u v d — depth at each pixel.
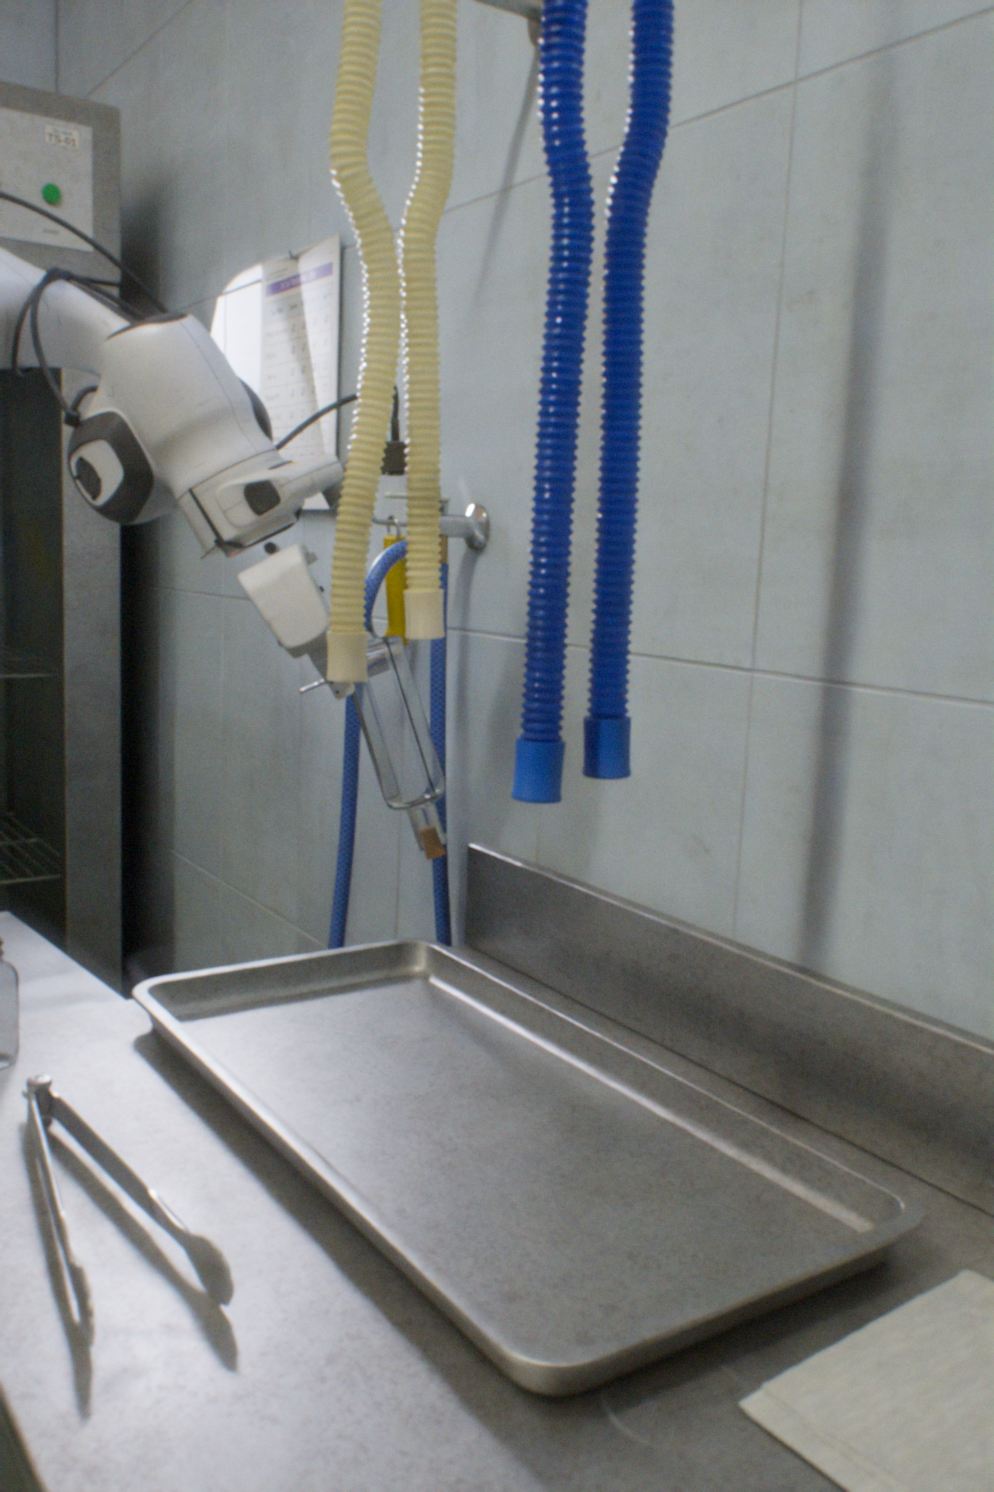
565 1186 0.754
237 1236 0.692
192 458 0.941
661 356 0.974
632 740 1.025
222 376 0.946
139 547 2.000
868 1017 0.816
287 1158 0.772
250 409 0.969
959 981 0.779
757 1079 0.902
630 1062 0.895
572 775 1.094
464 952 1.196
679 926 0.965
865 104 0.804
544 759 0.700
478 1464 0.528
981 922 0.764
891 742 0.812
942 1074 0.771
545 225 1.086
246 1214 0.715
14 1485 0.542
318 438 1.444
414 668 1.308
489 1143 0.805
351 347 1.386
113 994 1.169
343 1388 0.571
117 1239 0.684
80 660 1.778
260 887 1.669
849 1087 0.832
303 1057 0.926
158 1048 0.942
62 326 1.085
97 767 1.814
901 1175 0.794
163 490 0.988
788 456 0.872
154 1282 0.646
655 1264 0.675
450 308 1.217
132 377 0.933
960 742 0.770
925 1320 0.633
